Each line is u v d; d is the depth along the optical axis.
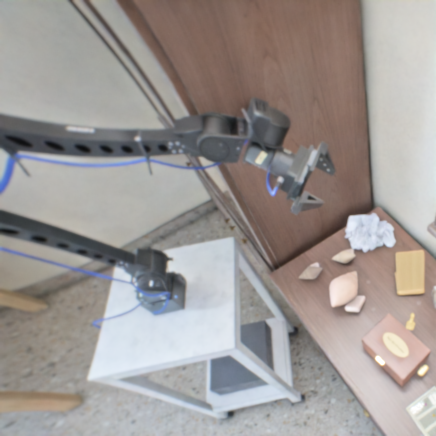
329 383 1.672
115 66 1.509
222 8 0.566
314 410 1.611
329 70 0.757
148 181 1.881
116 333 0.934
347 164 1.004
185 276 1.021
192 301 0.977
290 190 0.666
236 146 0.604
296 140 0.832
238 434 1.567
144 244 2.118
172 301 0.916
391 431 0.822
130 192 1.861
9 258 1.797
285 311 1.878
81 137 0.546
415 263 0.957
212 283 1.006
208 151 0.597
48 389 1.713
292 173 0.646
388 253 1.085
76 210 1.773
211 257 1.053
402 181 0.992
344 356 0.919
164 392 1.113
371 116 0.930
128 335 0.930
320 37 0.693
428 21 0.604
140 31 0.532
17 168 1.582
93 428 1.608
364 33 0.758
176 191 2.027
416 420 0.830
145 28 0.533
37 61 1.432
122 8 0.515
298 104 0.768
